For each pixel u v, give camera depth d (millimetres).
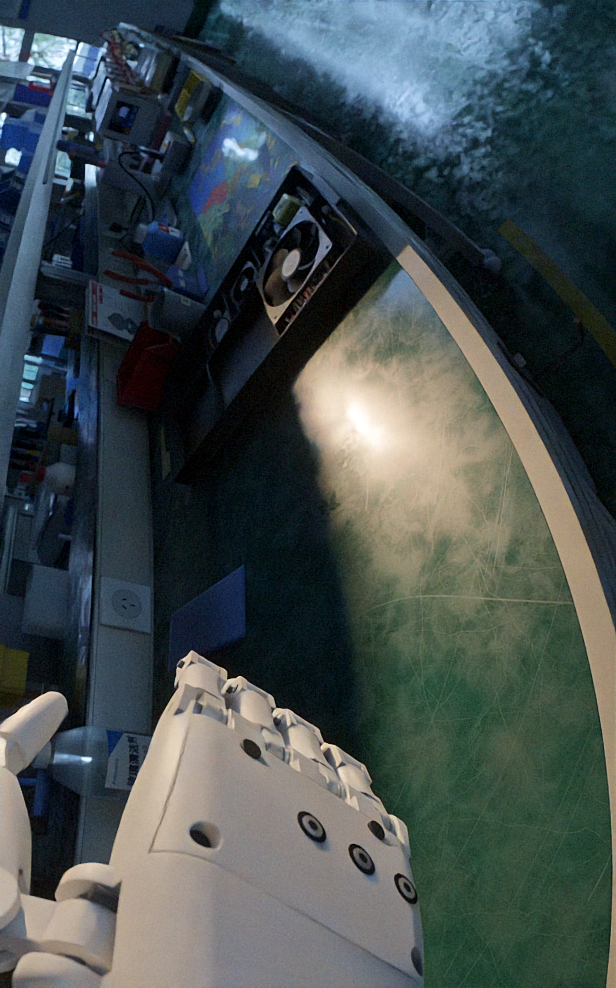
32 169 756
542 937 164
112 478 801
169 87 613
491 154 367
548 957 157
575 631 162
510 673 207
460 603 244
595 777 149
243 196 458
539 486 175
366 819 105
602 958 126
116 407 846
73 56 1557
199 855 79
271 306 397
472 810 227
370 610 329
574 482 164
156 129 744
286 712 158
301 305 377
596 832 144
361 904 81
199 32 1591
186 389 673
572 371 455
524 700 197
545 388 532
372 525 325
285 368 428
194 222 633
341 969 70
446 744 252
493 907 199
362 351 310
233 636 526
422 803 266
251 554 504
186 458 667
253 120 382
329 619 377
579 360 429
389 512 305
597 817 145
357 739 335
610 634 141
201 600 608
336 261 285
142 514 796
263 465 481
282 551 448
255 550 496
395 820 116
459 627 245
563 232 321
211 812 87
